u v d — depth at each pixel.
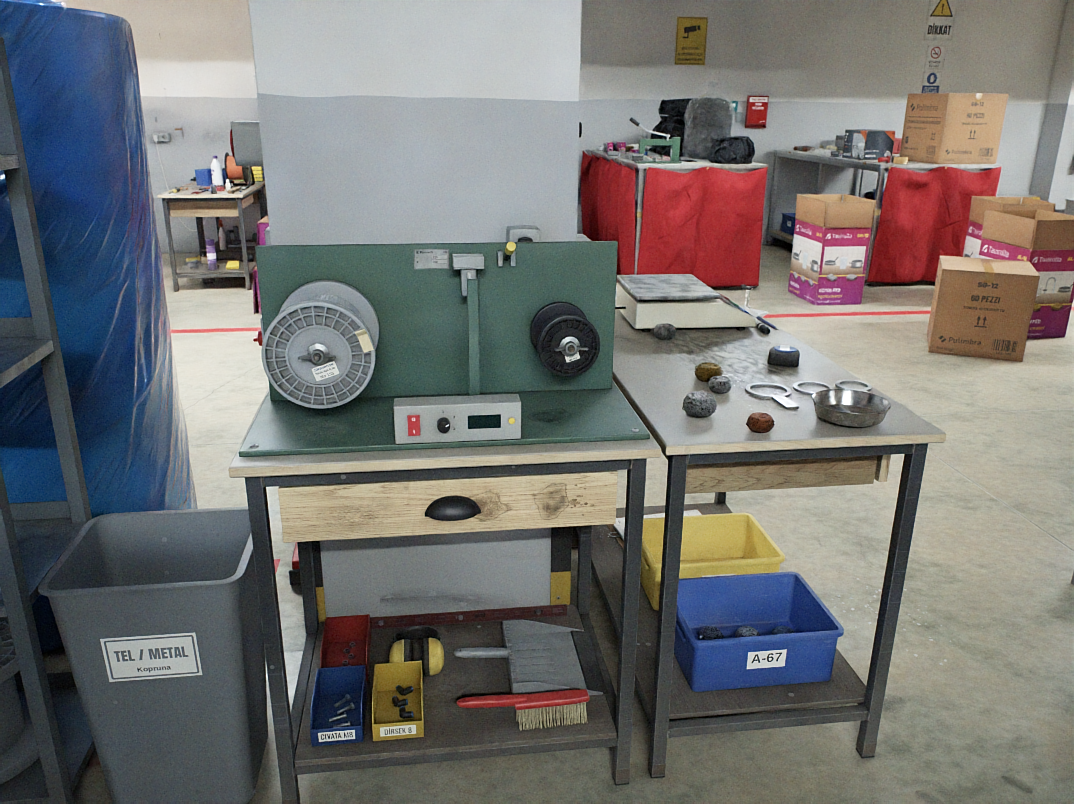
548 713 1.855
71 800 1.694
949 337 5.040
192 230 8.001
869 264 6.832
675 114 7.302
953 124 6.552
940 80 8.563
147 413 2.392
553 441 1.593
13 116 1.558
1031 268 4.977
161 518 1.842
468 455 1.540
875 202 6.059
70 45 2.015
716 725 1.861
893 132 6.992
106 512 2.305
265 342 1.521
